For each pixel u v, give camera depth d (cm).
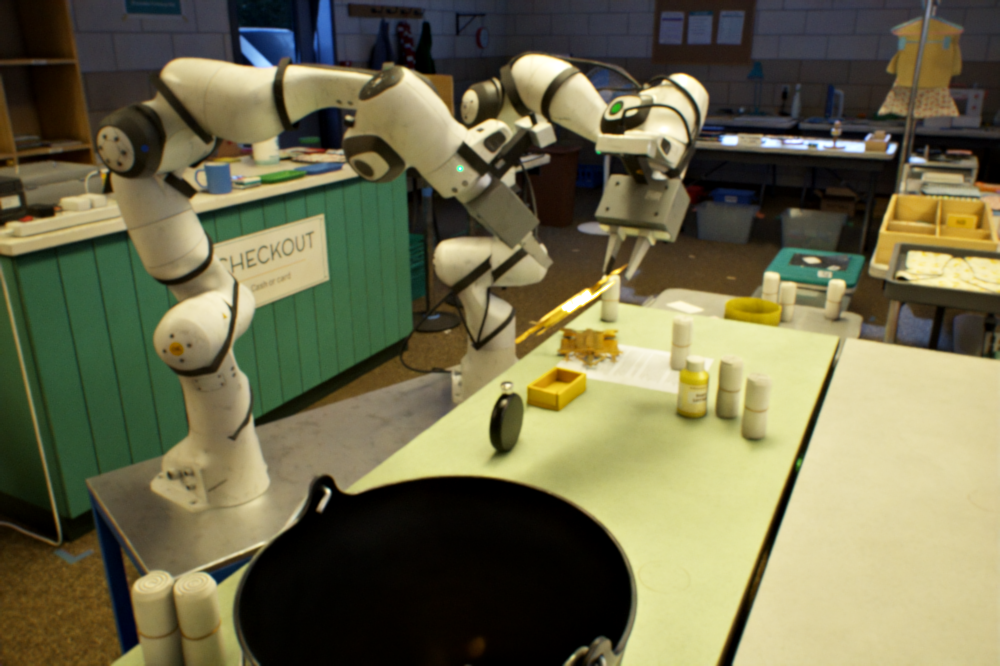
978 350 347.6
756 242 583.8
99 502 149.5
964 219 248.3
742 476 127.0
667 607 97.7
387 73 104.7
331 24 594.3
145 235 130.9
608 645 56.9
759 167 755.1
